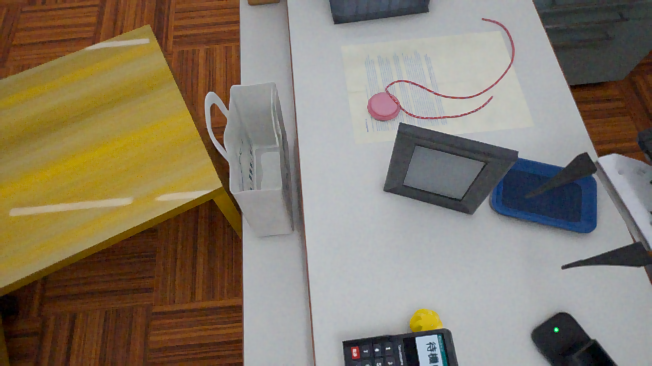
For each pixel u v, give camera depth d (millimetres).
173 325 1680
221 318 1686
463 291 824
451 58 1067
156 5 2433
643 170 534
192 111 1467
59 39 2343
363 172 939
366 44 1095
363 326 801
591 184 893
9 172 1136
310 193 921
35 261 1029
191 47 2291
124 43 1319
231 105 994
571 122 978
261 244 1146
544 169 915
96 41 2329
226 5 2417
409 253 858
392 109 978
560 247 855
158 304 1716
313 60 1078
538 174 919
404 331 796
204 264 1781
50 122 1201
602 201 894
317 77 1054
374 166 945
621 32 1694
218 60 2248
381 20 1129
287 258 1127
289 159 1254
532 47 1075
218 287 1739
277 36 1460
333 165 949
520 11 1128
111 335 1670
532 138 963
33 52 2308
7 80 1270
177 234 1841
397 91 1029
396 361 652
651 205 520
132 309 1711
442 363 622
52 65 1290
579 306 806
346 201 911
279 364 1017
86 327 1686
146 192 1099
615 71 1926
